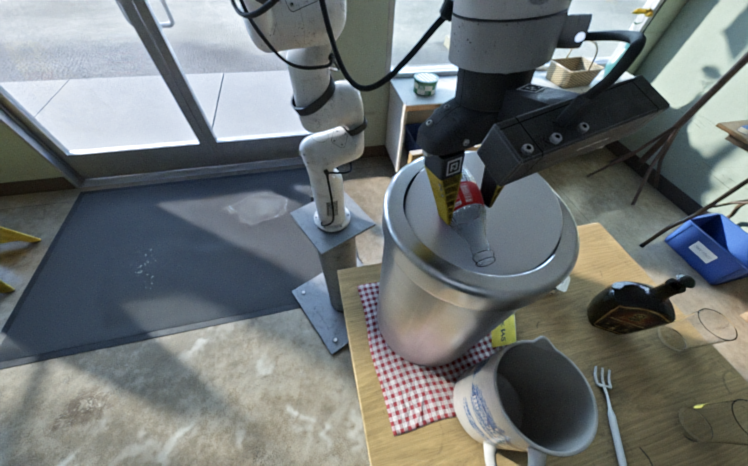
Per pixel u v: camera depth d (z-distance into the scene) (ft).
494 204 1.160
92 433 3.566
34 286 4.698
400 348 1.864
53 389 3.832
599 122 0.524
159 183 6.351
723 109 5.846
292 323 4.574
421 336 1.492
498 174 0.538
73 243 5.252
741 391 1.999
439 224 1.144
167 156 6.294
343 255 3.264
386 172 7.051
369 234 5.800
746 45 5.403
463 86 0.685
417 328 1.436
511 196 1.168
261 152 6.785
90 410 3.711
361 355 2.003
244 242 5.485
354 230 2.953
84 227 5.489
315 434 3.689
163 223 5.658
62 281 4.780
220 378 4.027
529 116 0.514
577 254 1.053
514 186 1.189
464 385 1.674
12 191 5.842
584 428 1.240
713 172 6.155
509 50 0.558
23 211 5.661
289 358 4.244
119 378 3.956
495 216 1.134
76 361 4.057
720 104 5.876
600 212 6.596
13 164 5.438
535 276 0.976
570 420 1.355
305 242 5.568
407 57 0.762
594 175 7.459
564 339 2.159
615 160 7.607
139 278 4.894
